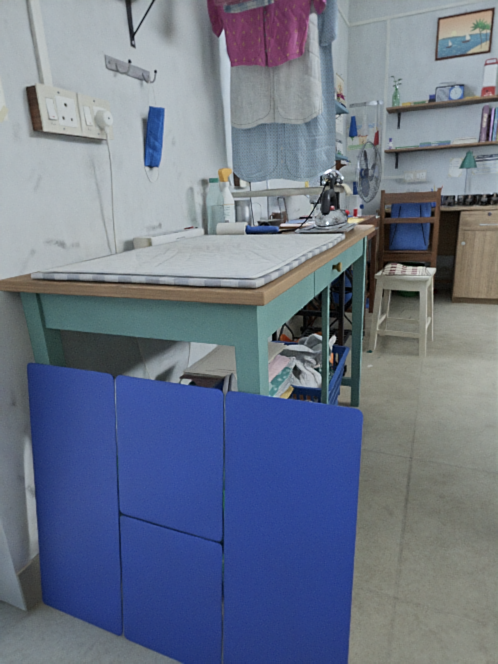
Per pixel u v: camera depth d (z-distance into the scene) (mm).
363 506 1325
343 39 3570
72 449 942
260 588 802
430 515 1276
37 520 1020
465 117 3558
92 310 854
